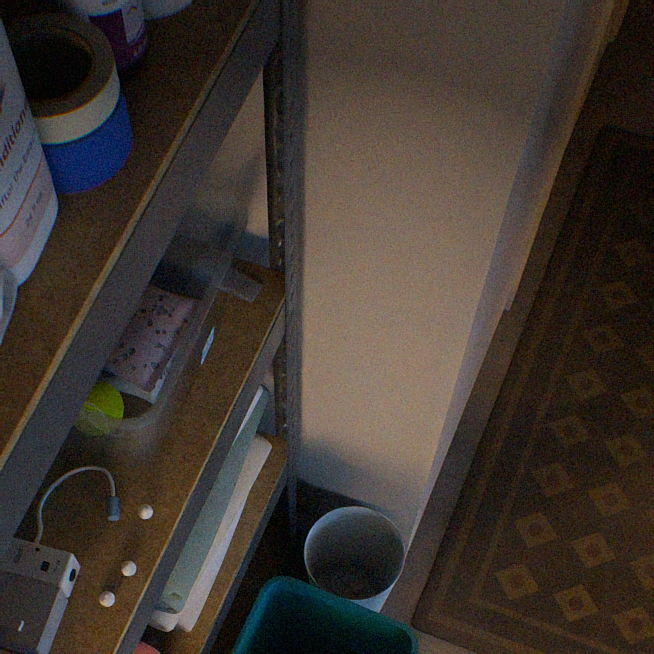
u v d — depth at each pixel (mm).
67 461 1183
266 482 1661
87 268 720
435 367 1411
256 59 854
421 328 1341
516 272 2197
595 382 2250
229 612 2010
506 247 1410
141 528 1153
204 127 798
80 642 1109
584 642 2052
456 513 2152
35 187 681
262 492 1655
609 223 2391
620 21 2525
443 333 1332
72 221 733
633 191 2421
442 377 1426
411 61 962
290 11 881
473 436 2218
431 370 1421
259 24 831
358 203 1170
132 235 743
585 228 2388
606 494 2160
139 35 748
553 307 2317
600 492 2162
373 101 1024
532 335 2294
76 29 702
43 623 1073
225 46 786
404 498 1826
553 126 1431
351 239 1232
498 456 2194
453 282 1231
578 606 2078
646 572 2100
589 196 2418
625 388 2244
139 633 1175
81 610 1122
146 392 1186
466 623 2070
